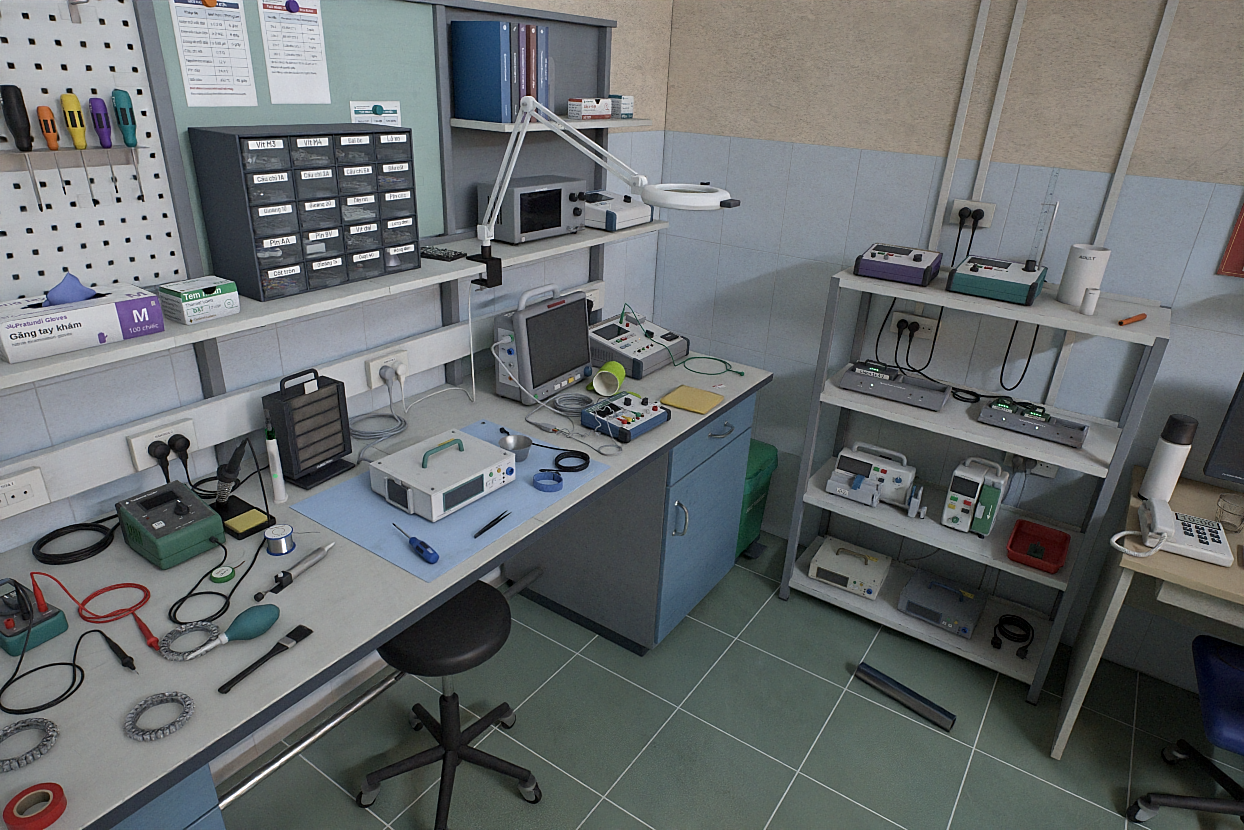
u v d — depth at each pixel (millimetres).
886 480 2616
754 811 2043
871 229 2645
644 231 2485
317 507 1652
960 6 2286
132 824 1062
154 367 1605
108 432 1499
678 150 2962
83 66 1330
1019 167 2334
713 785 2112
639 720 2311
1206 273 2159
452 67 2017
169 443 1564
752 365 3086
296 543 1530
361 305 2002
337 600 1375
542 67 2015
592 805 2036
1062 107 2225
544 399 2255
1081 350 2399
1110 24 2102
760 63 2677
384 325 2084
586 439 2024
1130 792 2158
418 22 1871
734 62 2728
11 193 1295
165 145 1462
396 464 1690
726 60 2742
